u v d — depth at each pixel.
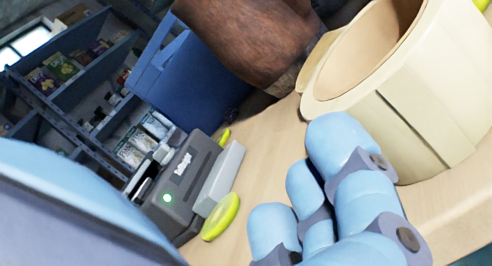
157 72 0.696
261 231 0.090
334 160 0.073
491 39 0.112
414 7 0.157
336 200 0.066
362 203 0.058
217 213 0.312
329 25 0.480
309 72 0.283
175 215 0.344
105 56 2.352
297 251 0.087
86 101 2.591
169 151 0.421
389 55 0.116
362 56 0.186
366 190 0.060
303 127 0.300
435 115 0.110
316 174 0.087
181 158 0.392
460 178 0.113
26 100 1.761
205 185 0.377
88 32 2.639
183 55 0.659
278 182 0.266
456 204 0.107
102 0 3.335
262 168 0.321
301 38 0.380
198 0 0.375
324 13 0.535
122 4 3.310
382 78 0.110
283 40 0.374
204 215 0.358
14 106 2.150
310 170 0.088
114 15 3.384
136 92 0.740
